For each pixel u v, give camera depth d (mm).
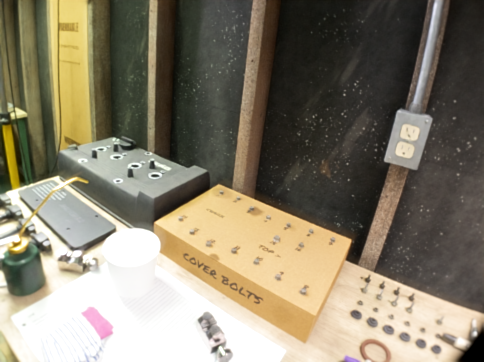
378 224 671
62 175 986
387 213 654
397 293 604
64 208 805
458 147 611
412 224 700
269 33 786
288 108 848
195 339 493
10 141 1127
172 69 1089
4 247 653
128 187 789
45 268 612
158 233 690
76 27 1283
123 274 538
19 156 2209
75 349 434
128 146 1030
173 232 662
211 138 1047
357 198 778
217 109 1003
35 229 698
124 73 1276
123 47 1244
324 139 802
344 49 723
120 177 838
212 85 997
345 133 766
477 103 572
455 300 657
